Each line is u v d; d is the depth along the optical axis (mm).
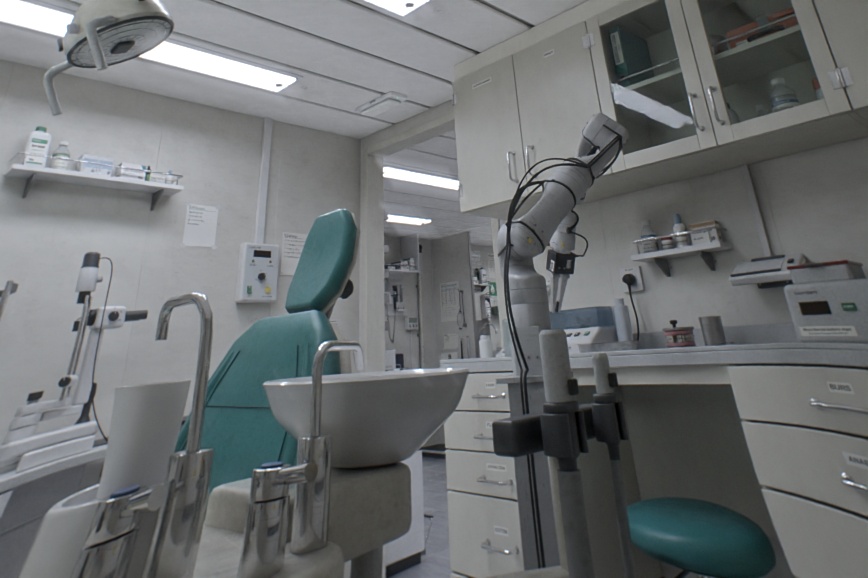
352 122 3394
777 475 1381
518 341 1229
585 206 2427
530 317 1304
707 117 1847
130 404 569
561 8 2369
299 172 3297
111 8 1248
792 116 1675
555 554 1130
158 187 2642
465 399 2038
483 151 2481
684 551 1490
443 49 2633
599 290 2290
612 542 1806
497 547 1817
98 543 464
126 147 2719
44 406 2038
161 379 2503
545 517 1154
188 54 2499
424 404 634
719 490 1816
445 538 3340
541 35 2445
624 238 2272
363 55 2647
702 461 1860
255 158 3143
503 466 1867
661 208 2199
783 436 1385
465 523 1914
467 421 2008
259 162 3151
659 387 2001
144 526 524
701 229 1982
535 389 1242
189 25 2331
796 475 1360
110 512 464
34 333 2281
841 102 1597
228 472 982
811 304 1579
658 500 1722
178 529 483
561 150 2202
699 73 1911
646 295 2155
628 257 2241
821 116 1622
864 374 1315
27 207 2387
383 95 3049
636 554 1861
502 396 1923
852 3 1641
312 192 3311
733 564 1474
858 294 1519
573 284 2375
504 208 2447
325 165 3430
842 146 1840
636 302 2174
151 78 2735
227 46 2501
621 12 2173
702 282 2029
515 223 1386
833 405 1306
